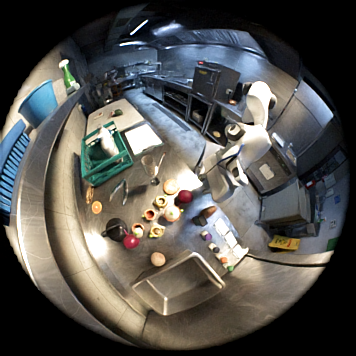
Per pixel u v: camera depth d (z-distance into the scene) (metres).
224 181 0.288
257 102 0.237
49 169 0.260
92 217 0.437
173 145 1.801
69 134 0.549
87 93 1.347
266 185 1.164
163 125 2.069
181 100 1.871
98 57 1.242
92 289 0.125
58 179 0.325
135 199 0.511
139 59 2.426
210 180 0.355
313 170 1.004
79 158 0.617
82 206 0.442
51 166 0.281
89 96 1.520
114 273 0.304
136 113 0.872
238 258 0.364
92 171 0.413
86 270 0.191
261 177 1.212
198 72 1.031
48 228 0.140
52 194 0.244
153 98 2.849
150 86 2.414
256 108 0.261
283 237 0.814
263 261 0.226
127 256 0.369
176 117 2.247
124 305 0.155
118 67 2.313
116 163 0.535
